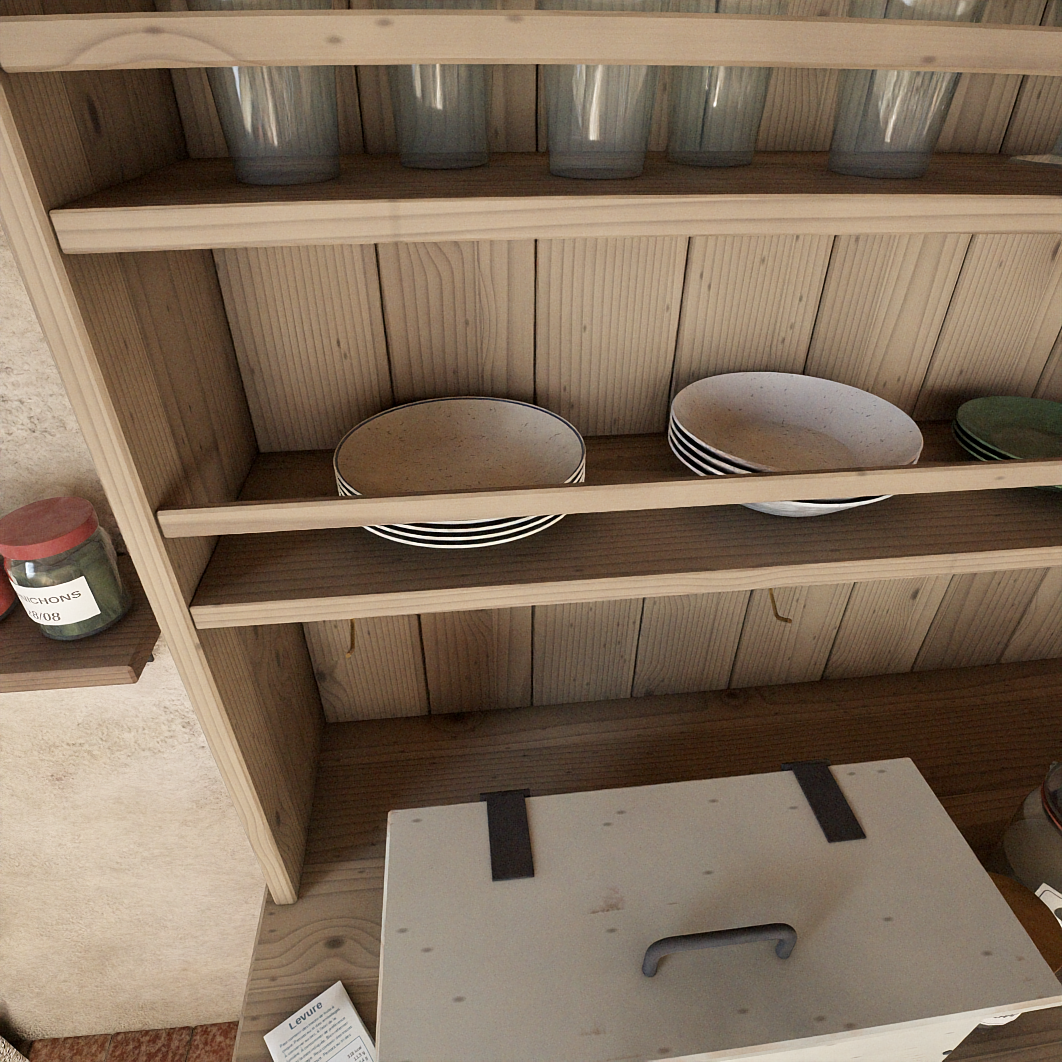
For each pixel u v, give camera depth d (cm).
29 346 59.8
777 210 35.0
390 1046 39.9
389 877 48.5
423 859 49.7
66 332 34.1
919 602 84.6
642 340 61.4
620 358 62.1
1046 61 32.3
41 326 33.9
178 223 32.3
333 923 65.1
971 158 51.5
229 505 41.6
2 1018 129.2
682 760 80.7
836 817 52.2
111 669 57.2
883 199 35.2
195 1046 131.7
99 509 68.7
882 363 65.3
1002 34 31.4
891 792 54.2
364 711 84.5
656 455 62.9
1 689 56.9
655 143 52.4
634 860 49.6
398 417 59.1
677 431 54.9
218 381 53.8
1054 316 64.4
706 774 79.1
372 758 80.9
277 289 55.4
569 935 45.3
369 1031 57.6
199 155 49.5
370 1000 59.6
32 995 123.8
